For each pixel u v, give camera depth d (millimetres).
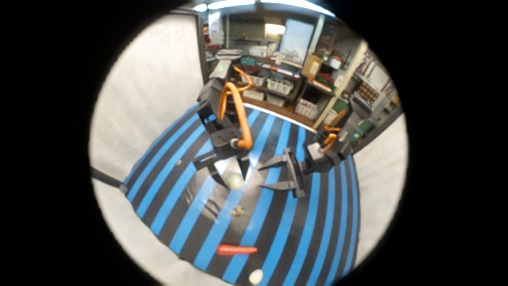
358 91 1772
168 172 428
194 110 724
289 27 1077
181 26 260
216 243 290
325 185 470
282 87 1477
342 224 335
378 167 346
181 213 335
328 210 388
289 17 1077
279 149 580
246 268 238
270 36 1966
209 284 152
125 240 106
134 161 405
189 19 256
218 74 229
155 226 270
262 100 2028
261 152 556
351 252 224
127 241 110
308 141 635
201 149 528
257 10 1014
